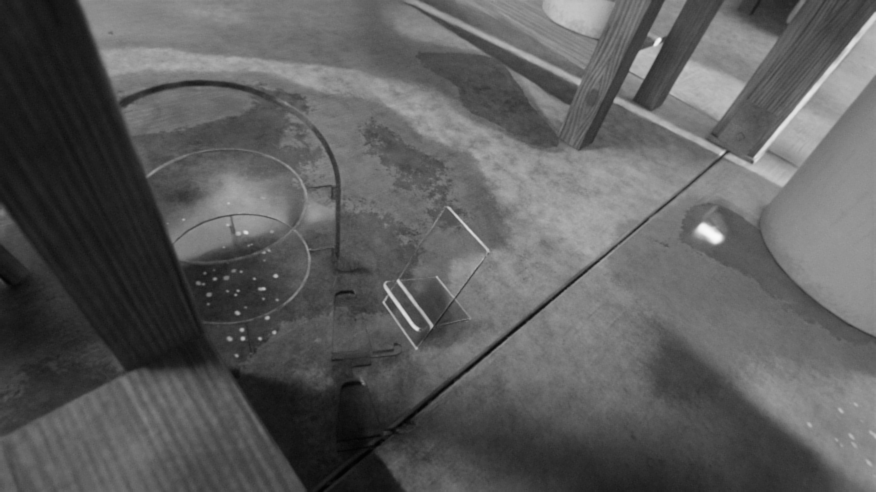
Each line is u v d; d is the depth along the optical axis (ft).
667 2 7.264
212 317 2.084
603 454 1.978
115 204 0.903
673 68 4.082
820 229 2.805
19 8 0.617
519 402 2.075
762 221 3.366
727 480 1.995
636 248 2.961
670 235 3.120
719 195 3.587
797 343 2.643
